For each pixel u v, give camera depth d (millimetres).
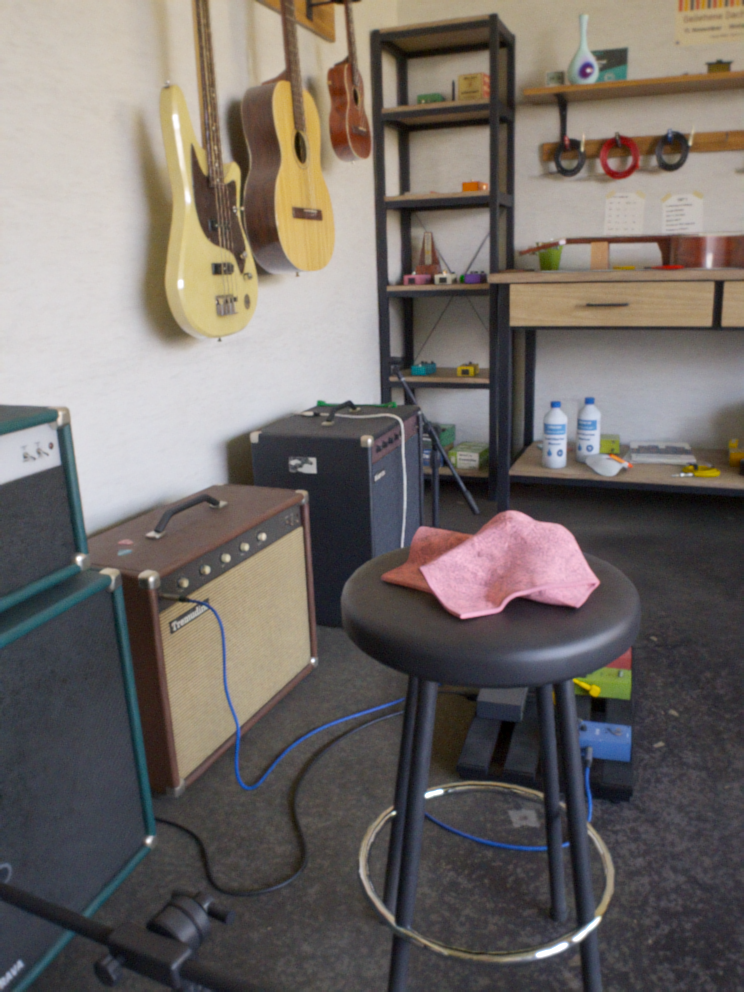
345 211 2877
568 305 2717
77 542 1149
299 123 2115
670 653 1973
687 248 2630
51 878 1113
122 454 1821
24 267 1506
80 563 1148
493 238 2994
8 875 786
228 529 1570
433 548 927
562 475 2909
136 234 1807
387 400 3323
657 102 2969
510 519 866
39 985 1086
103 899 1209
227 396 2225
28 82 1473
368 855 1016
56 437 1107
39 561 1090
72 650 1131
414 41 3055
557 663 752
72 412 1659
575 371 3354
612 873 964
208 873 1288
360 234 3021
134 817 1295
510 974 1087
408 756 1058
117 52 1693
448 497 3362
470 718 1724
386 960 1118
